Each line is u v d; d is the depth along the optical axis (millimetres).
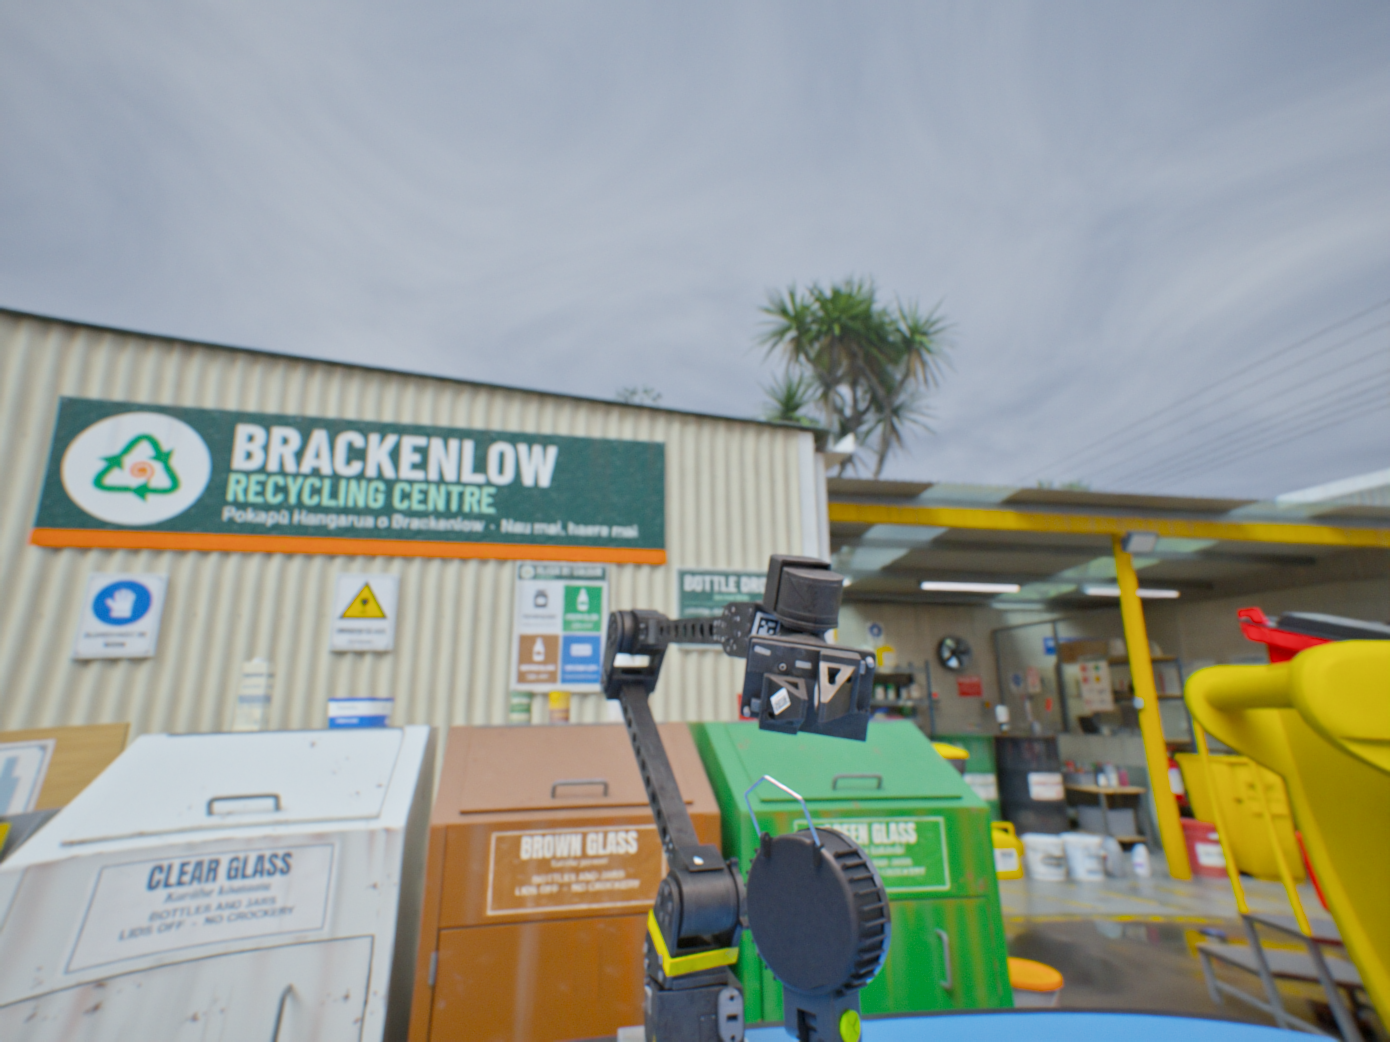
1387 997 1719
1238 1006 3771
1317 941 3394
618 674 1171
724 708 3503
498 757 2260
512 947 1932
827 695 594
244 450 3315
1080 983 3806
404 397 3537
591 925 1980
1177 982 3954
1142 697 6611
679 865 917
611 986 1959
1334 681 1227
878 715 6450
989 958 2175
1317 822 1785
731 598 3612
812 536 3782
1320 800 1741
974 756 7253
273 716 3121
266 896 1858
